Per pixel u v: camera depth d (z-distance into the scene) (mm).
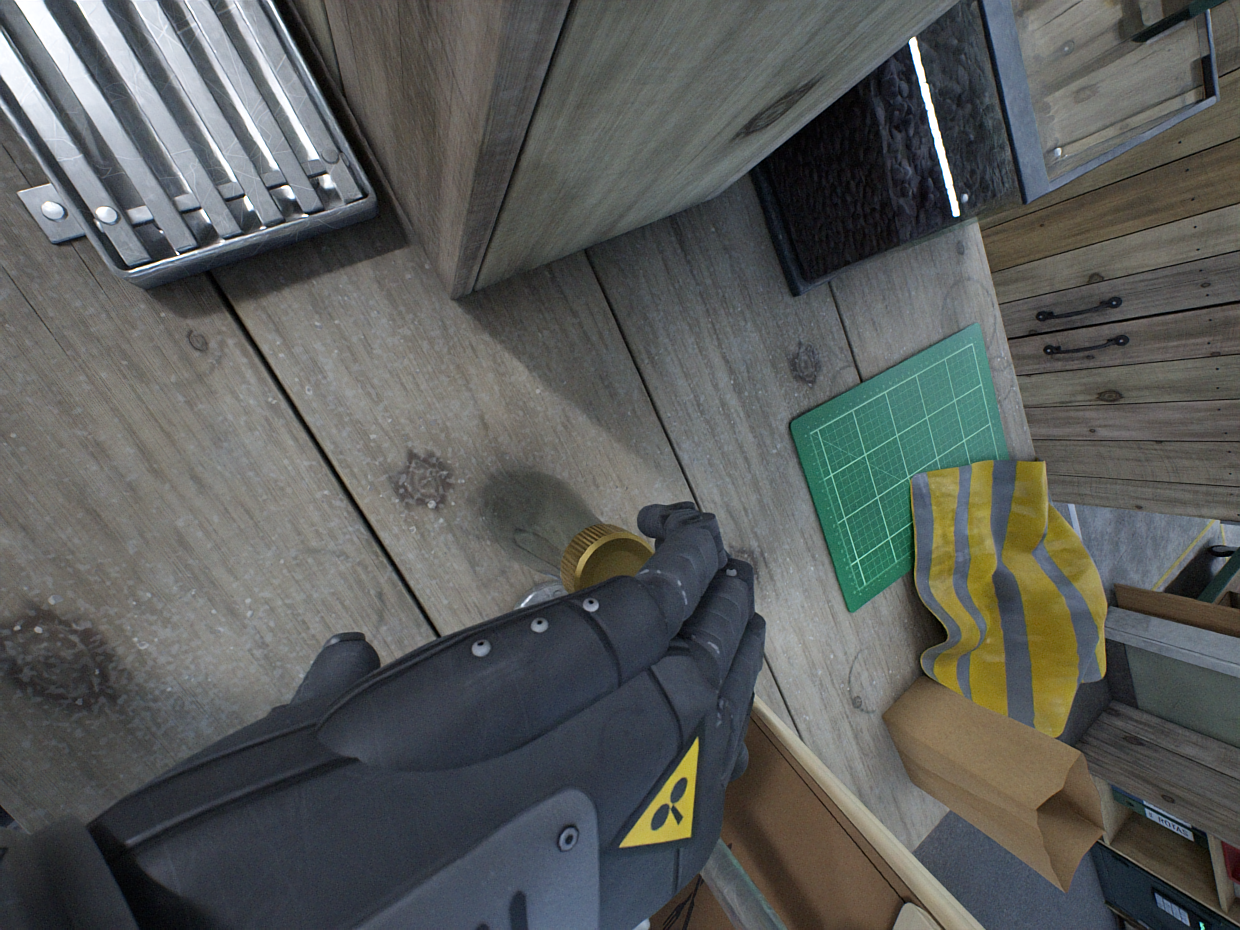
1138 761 2246
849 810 197
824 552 496
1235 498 1278
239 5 269
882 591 532
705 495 437
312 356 314
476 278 324
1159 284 1205
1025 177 282
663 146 235
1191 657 2110
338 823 54
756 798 258
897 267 510
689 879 90
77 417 273
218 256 279
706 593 113
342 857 53
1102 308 1319
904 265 514
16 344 262
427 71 166
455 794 61
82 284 270
